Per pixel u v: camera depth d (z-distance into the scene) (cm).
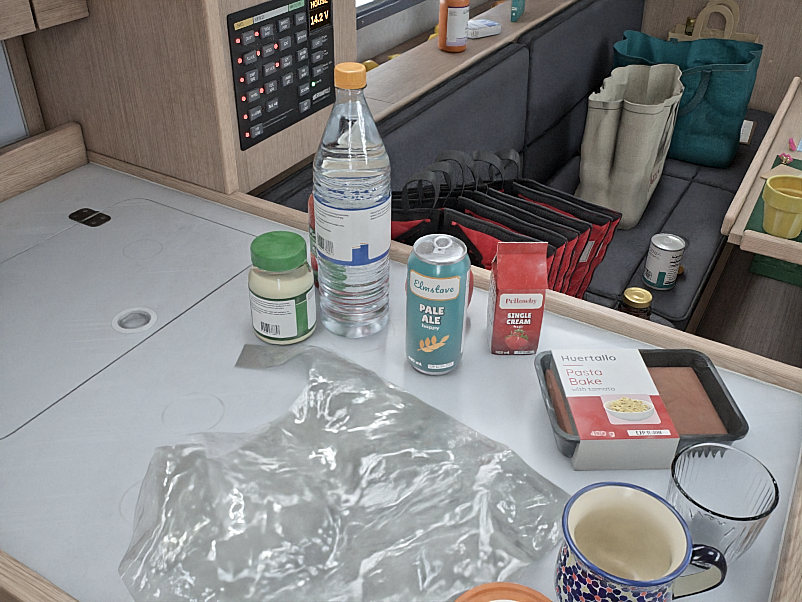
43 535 67.0
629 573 63.7
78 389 82.5
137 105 116.3
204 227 111.6
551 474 73.9
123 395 81.9
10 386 82.7
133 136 120.3
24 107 126.1
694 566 65.6
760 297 260.7
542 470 74.3
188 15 102.5
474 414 80.5
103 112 121.2
